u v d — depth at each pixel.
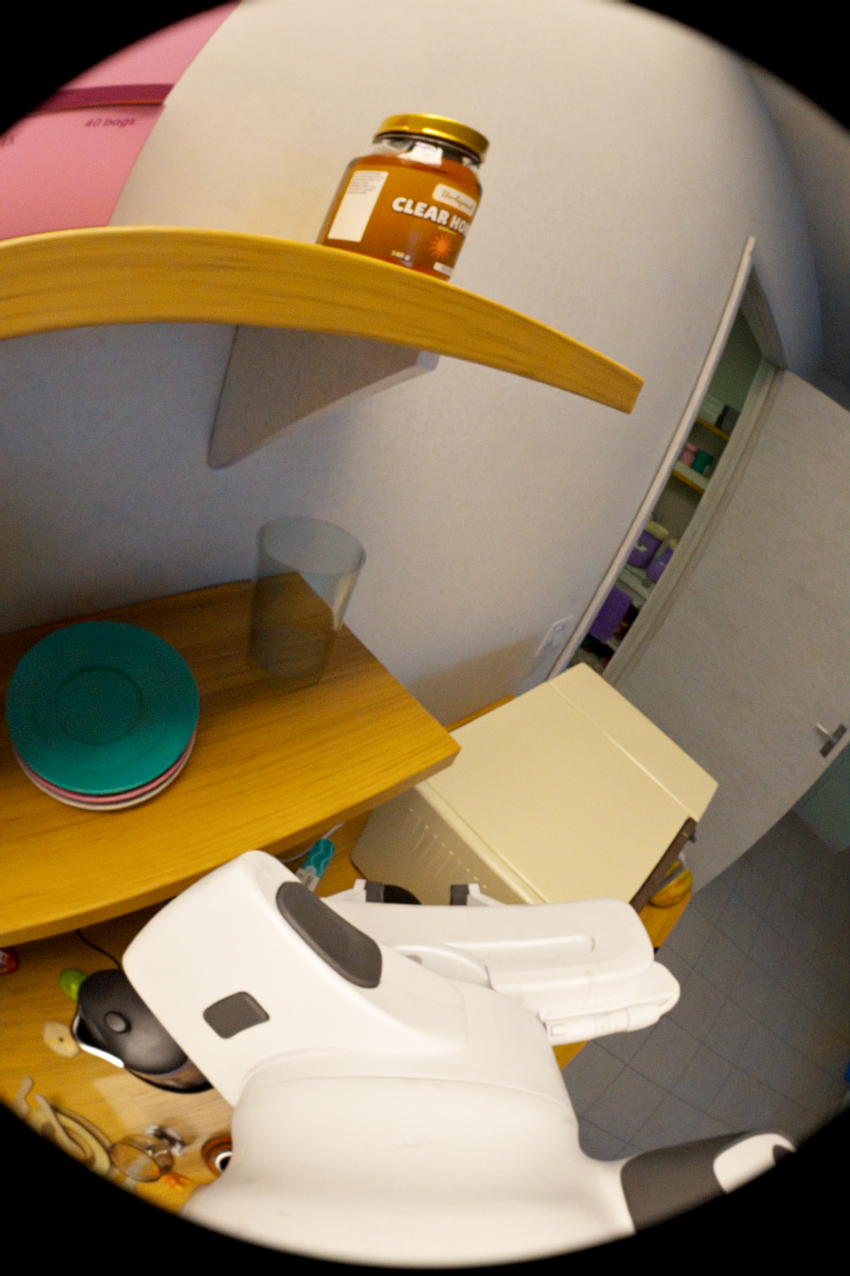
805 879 2.086
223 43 0.083
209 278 0.077
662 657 1.963
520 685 1.117
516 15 0.125
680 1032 1.240
